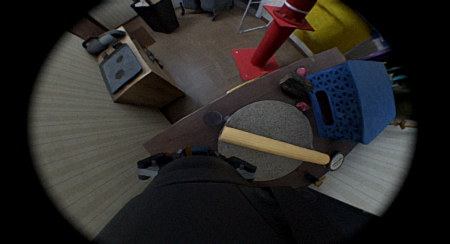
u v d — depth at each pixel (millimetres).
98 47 325
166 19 641
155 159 115
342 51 347
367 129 106
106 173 221
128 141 401
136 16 760
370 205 73
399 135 110
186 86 971
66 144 147
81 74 266
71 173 124
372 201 76
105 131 312
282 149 148
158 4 414
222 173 51
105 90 406
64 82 178
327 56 198
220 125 216
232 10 840
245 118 206
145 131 563
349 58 504
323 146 227
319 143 226
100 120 311
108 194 179
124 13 601
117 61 397
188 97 984
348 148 232
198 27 879
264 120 206
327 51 195
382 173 102
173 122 1003
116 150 314
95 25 417
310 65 202
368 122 105
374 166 133
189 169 52
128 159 340
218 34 900
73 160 147
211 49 926
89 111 274
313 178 205
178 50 918
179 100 985
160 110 933
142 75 422
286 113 205
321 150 229
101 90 377
